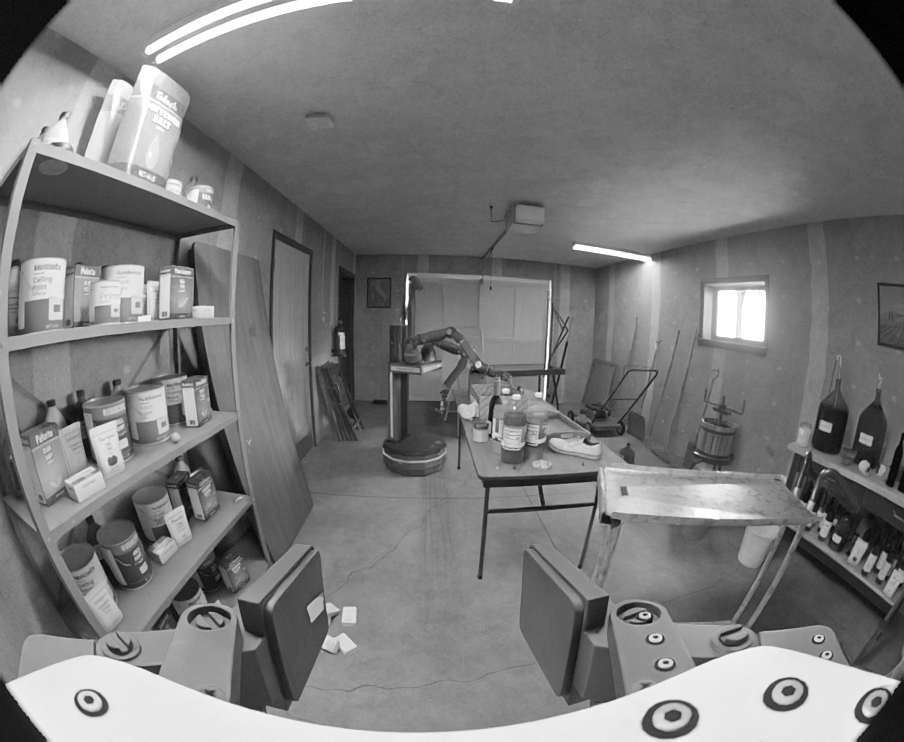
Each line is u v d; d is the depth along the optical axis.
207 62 0.621
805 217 1.314
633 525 2.106
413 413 4.994
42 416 0.479
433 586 1.614
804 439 1.323
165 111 0.578
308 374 3.322
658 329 3.787
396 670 1.052
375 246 4.608
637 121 1.142
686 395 3.245
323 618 0.079
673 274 3.388
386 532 2.098
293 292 2.802
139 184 0.554
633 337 4.398
